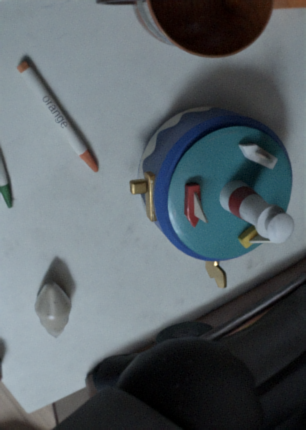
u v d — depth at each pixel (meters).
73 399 0.557
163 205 0.318
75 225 0.358
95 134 0.341
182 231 0.321
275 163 0.318
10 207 0.333
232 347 0.068
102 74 0.328
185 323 0.119
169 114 0.352
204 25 0.320
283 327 0.072
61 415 0.549
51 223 0.352
